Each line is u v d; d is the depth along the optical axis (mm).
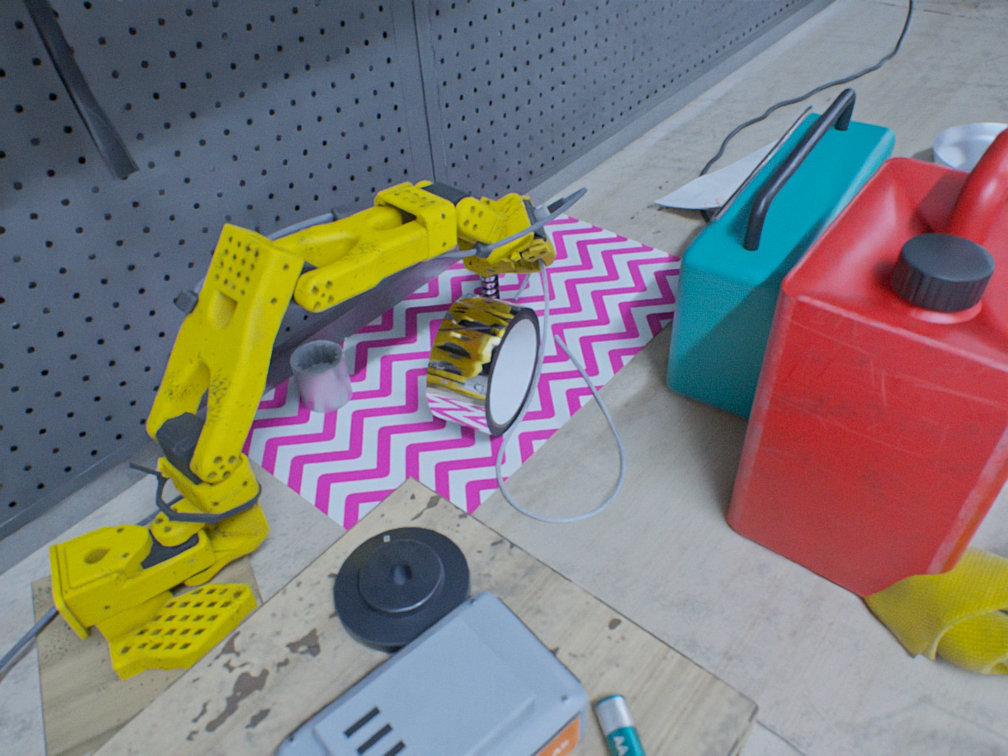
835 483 484
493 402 666
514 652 345
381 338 752
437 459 636
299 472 631
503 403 665
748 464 522
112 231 525
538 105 832
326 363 690
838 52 1221
